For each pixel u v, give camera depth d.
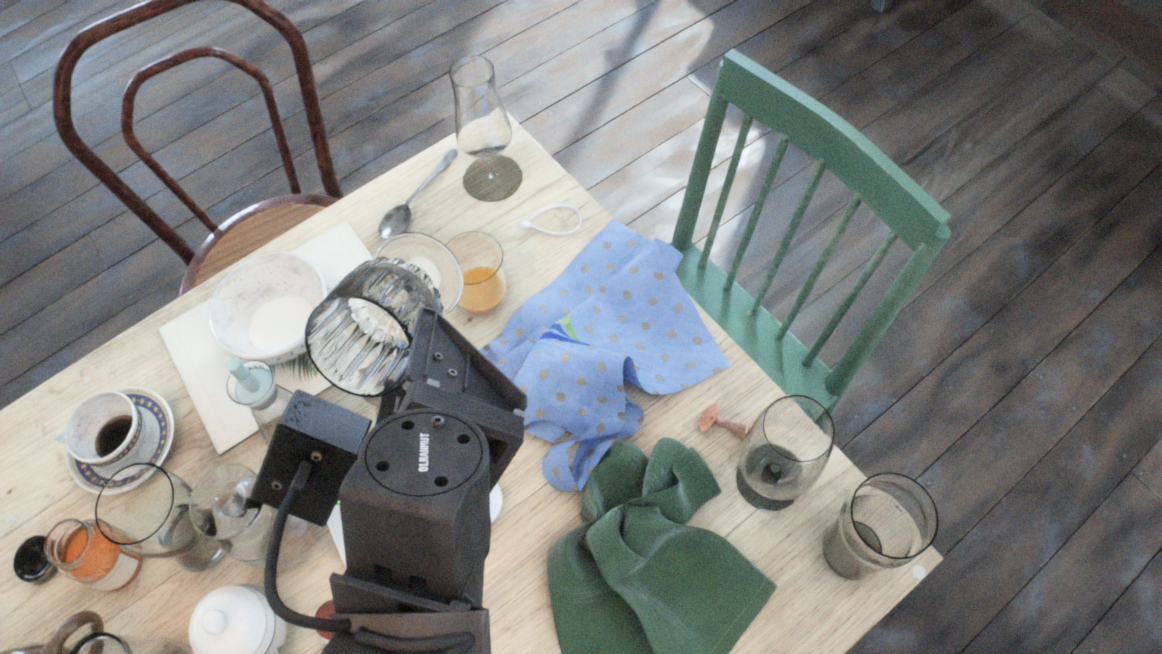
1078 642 1.499
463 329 1.012
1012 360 1.799
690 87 2.232
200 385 0.979
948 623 1.529
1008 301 1.875
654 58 2.290
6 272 1.999
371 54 2.336
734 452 0.924
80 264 2.003
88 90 2.317
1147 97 2.189
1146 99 2.185
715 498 0.899
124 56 2.383
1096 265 1.917
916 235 0.980
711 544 0.849
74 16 2.494
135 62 2.367
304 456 0.420
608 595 0.836
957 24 2.340
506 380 0.503
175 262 1.995
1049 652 1.492
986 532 1.612
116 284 1.969
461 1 2.437
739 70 1.069
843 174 1.045
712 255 1.958
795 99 1.029
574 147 2.136
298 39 1.285
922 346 1.823
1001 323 1.846
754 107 1.098
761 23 2.353
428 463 0.360
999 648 1.501
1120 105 2.174
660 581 0.853
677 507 0.856
